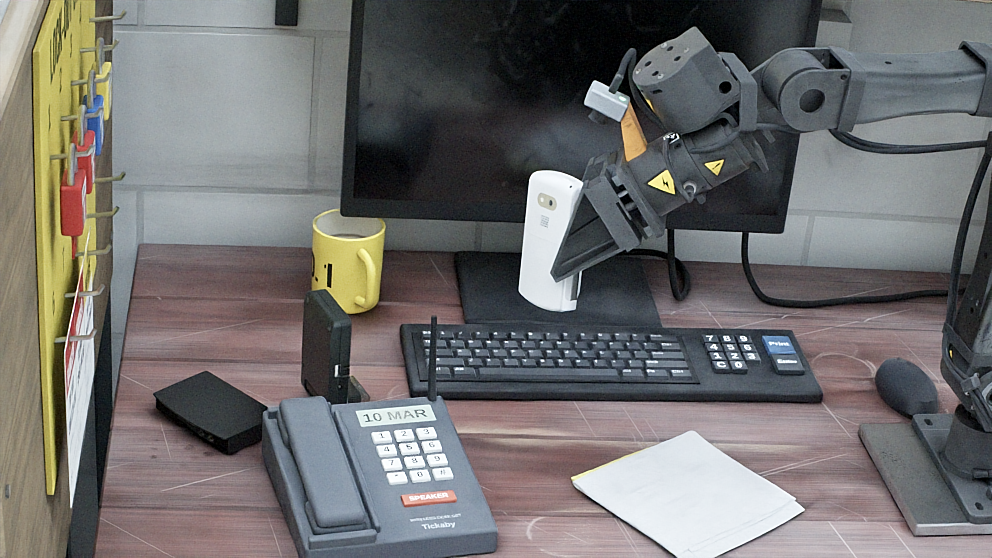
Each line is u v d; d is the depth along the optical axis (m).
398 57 2.050
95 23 1.904
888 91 1.685
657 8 2.052
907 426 2.047
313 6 2.148
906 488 1.944
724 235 2.367
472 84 2.076
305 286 2.205
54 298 1.590
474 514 1.804
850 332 2.242
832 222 2.373
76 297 1.650
